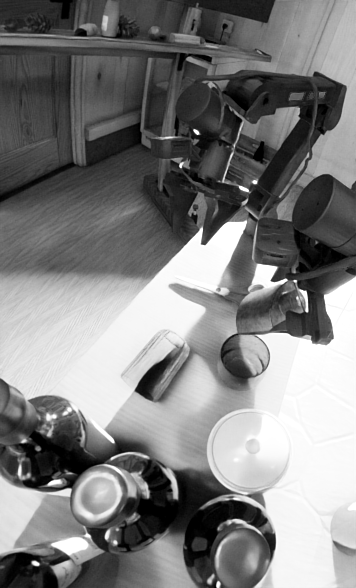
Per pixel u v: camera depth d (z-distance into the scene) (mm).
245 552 77
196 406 319
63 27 994
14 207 937
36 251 862
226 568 68
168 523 109
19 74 865
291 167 651
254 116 434
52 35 577
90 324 785
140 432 249
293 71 2020
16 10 726
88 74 1223
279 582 159
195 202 1667
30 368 539
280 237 287
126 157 1692
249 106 421
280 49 1970
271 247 271
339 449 339
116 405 261
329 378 451
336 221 254
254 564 73
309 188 289
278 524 218
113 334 343
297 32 1910
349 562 196
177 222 407
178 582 130
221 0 1128
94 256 1025
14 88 863
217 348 418
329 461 317
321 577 174
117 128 1572
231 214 399
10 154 933
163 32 1679
